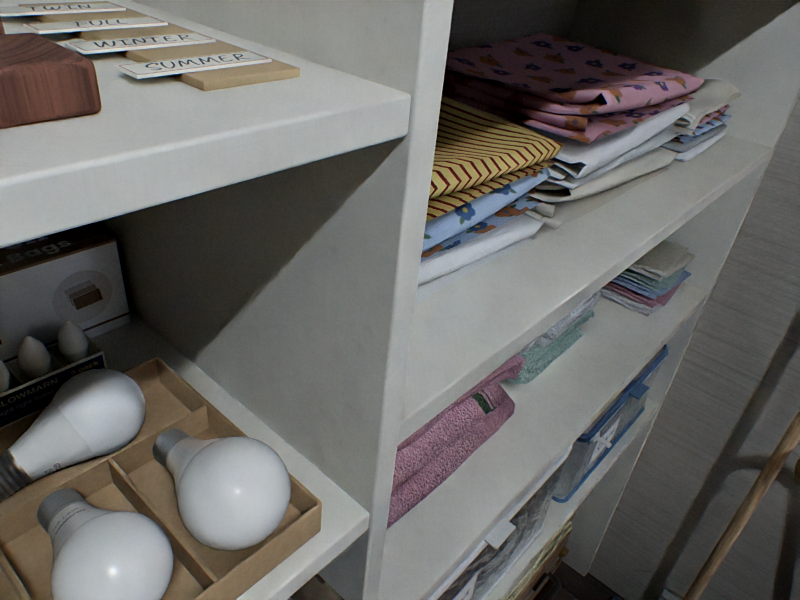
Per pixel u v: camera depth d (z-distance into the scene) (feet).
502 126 1.921
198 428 1.479
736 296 3.692
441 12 0.817
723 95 2.957
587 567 5.284
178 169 0.628
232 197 1.270
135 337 1.786
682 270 3.516
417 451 2.037
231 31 1.075
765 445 3.905
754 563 4.262
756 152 3.122
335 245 1.097
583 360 3.037
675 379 4.160
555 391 2.819
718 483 4.226
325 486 1.404
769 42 3.070
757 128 3.240
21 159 0.547
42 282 1.582
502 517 2.274
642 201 2.424
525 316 1.657
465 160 1.551
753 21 3.083
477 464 2.406
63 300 1.646
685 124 2.741
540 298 1.742
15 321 1.572
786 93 3.099
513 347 1.589
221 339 1.547
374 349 1.131
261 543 1.257
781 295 3.521
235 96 0.766
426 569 2.008
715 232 3.573
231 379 1.593
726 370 3.899
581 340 3.179
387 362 1.120
